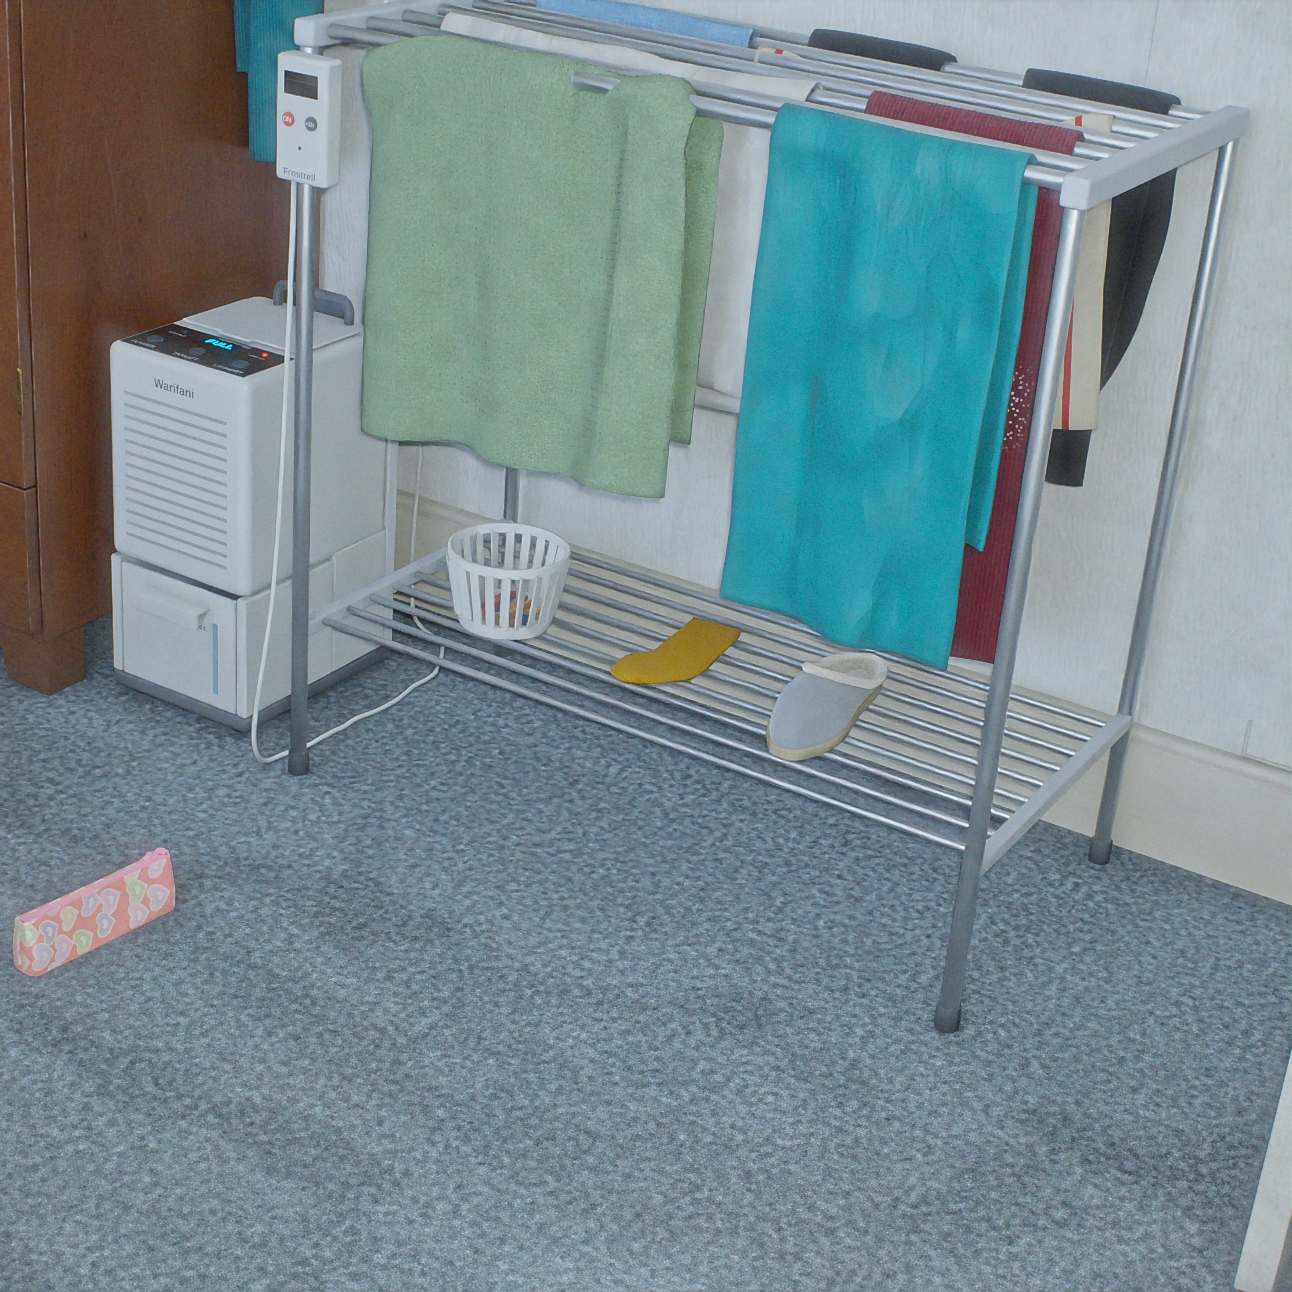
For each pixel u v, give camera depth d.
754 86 2.377
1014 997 2.537
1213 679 2.740
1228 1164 2.290
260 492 2.813
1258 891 2.783
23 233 2.732
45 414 2.853
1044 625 2.838
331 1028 2.385
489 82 2.385
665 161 2.293
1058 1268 2.127
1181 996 2.564
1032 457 2.185
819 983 2.534
